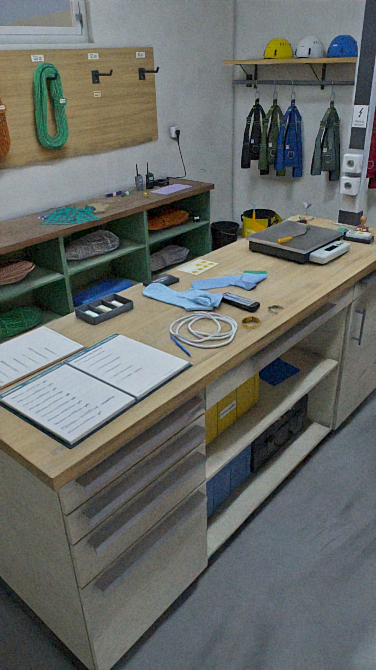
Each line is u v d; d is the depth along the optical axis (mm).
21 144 3319
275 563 1914
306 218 2679
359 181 2420
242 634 1684
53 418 1232
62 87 3338
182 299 1822
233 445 1783
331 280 1952
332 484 2253
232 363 1496
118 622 1469
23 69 3182
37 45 3223
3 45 3067
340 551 1951
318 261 2085
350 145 2388
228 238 4731
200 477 1579
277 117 4364
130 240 3924
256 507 2030
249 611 1753
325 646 1643
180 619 1735
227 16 4405
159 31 3907
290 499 2185
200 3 4132
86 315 1694
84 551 1252
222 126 4781
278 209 4928
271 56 4083
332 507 2140
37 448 1160
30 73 3223
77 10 3422
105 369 1418
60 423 1214
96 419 1223
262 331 1613
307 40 3893
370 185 4132
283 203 4867
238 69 4642
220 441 1804
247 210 4854
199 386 1399
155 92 4030
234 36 4543
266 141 4395
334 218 4584
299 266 2088
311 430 2413
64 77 3407
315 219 2658
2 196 3347
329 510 2126
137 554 1398
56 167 3585
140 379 1369
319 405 2408
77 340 1597
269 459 2250
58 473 1089
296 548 1969
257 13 4330
